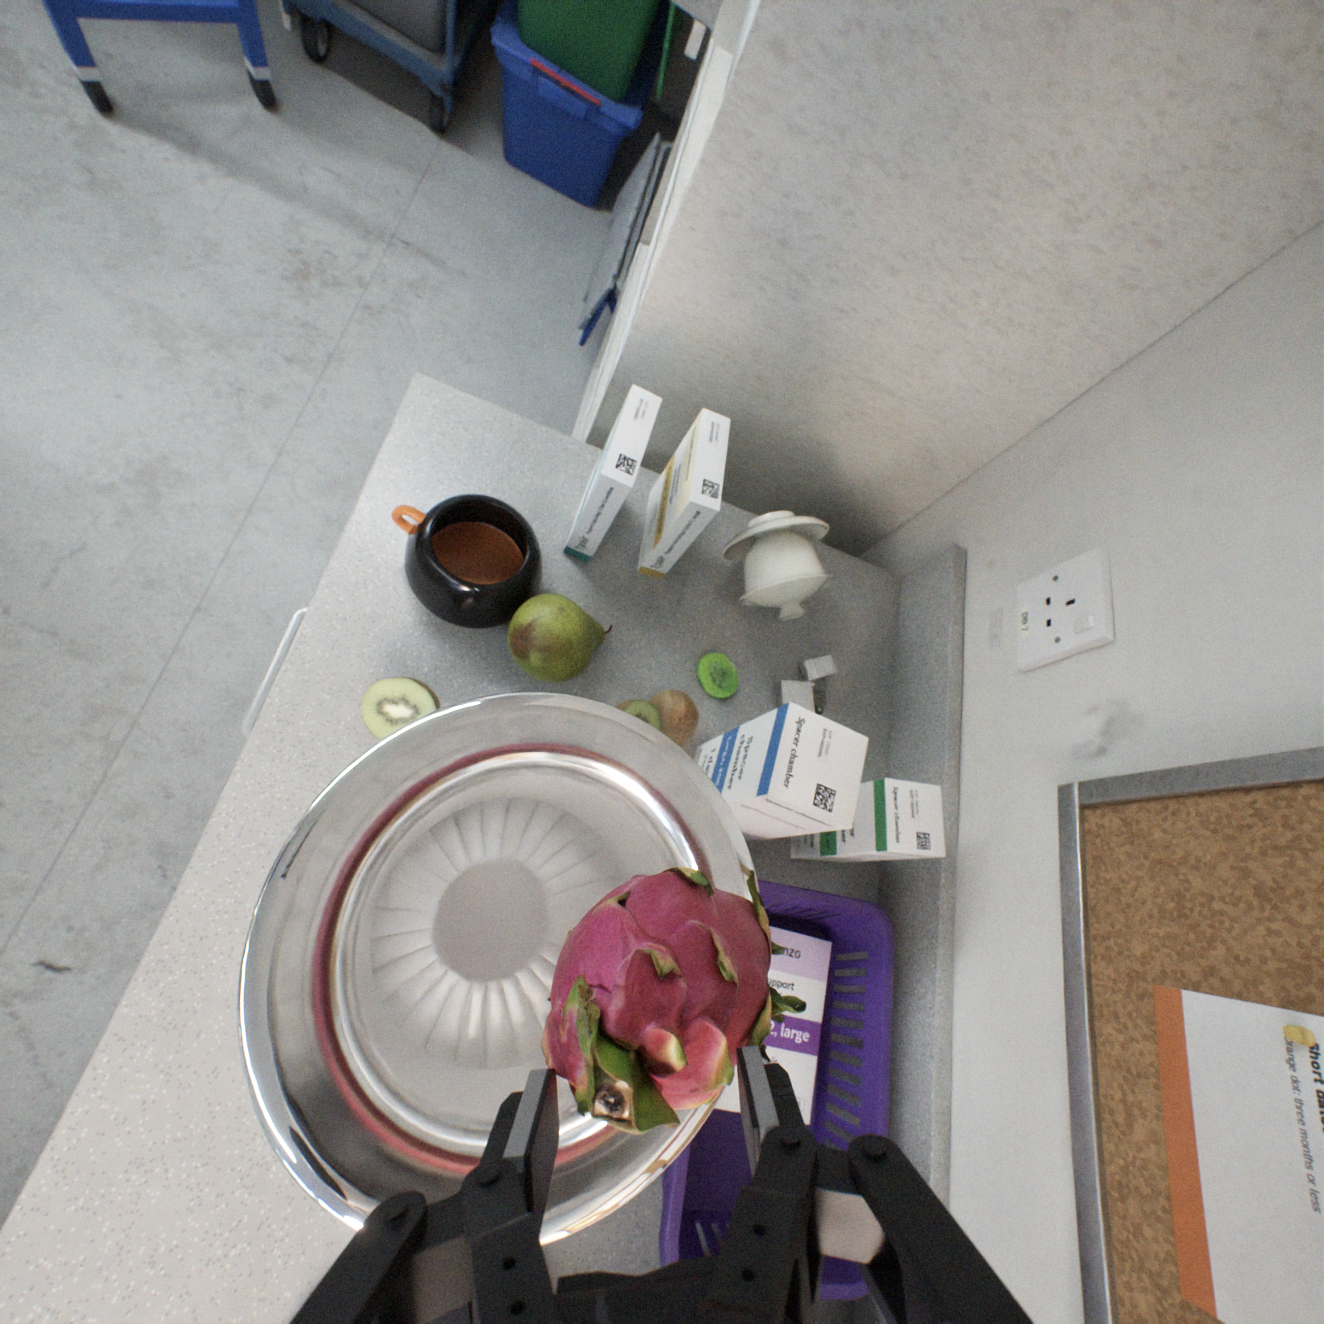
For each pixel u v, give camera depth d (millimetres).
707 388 729
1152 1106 400
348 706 534
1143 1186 393
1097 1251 401
